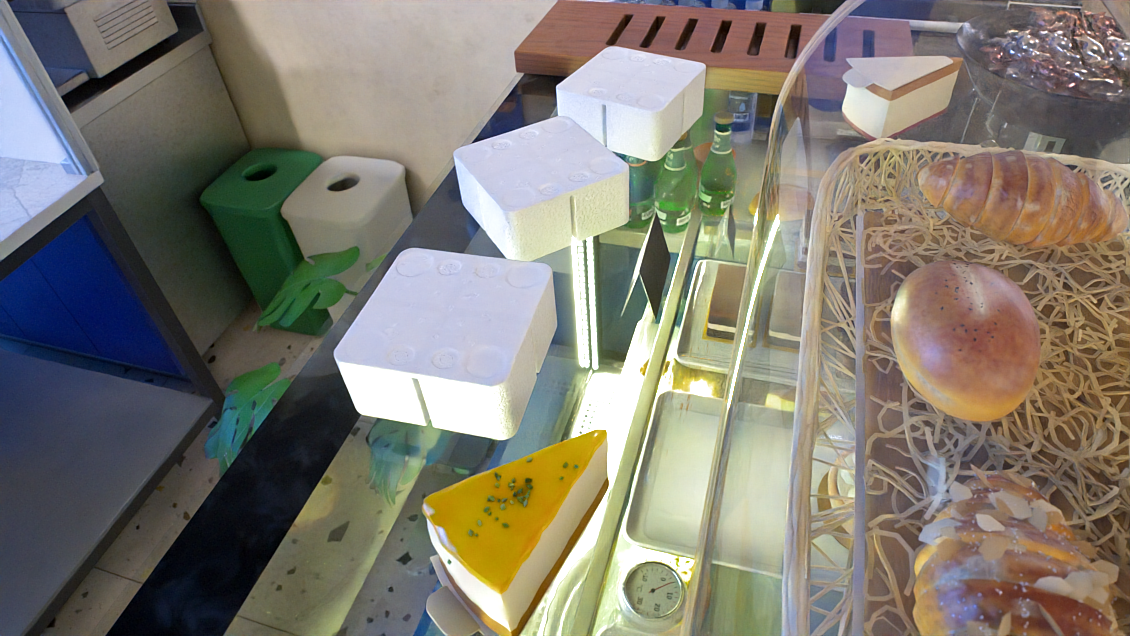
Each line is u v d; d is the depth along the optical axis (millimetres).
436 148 2013
